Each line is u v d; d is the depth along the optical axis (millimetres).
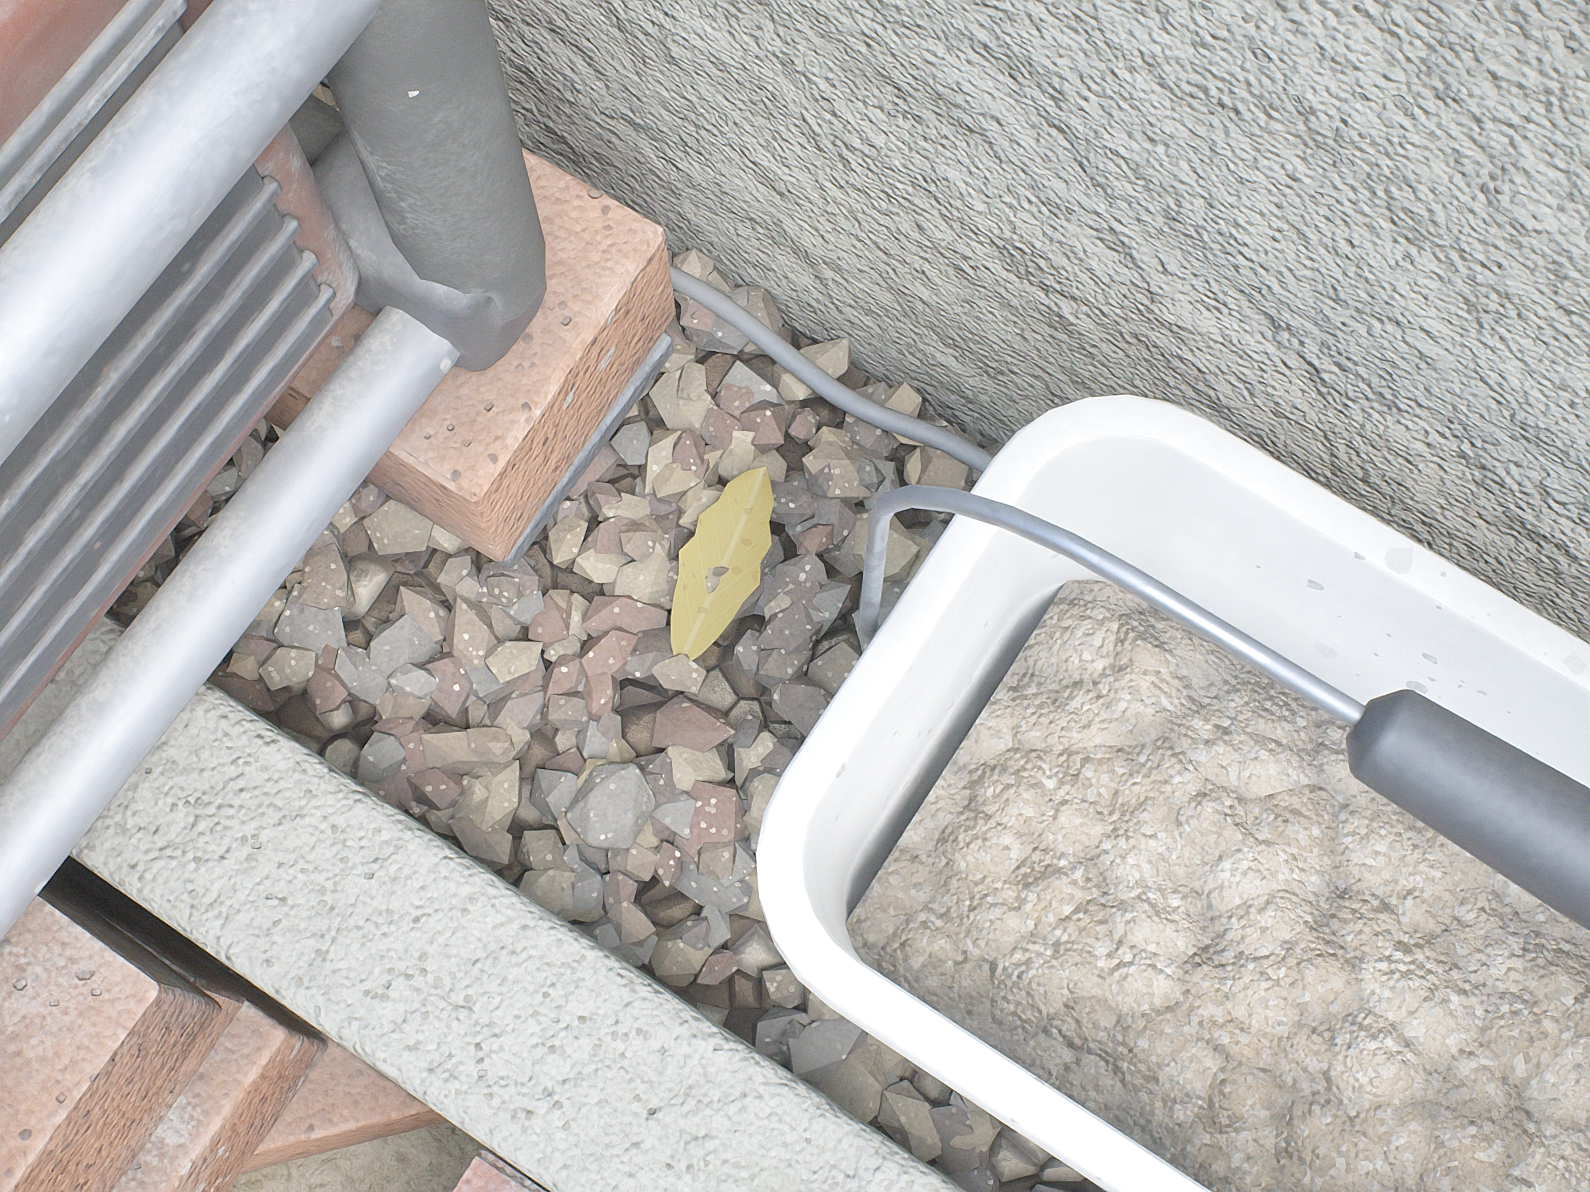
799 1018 654
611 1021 574
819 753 481
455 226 537
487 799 670
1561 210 425
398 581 703
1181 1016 534
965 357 670
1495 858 359
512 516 660
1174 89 467
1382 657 526
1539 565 561
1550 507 532
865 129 577
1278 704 565
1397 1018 532
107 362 485
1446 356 499
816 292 698
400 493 671
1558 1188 528
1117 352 601
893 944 549
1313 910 542
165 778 594
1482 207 438
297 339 558
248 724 599
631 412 715
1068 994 538
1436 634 500
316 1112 755
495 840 666
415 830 591
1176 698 561
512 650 682
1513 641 485
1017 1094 460
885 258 639
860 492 699
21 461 477
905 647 488
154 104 414
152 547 566
